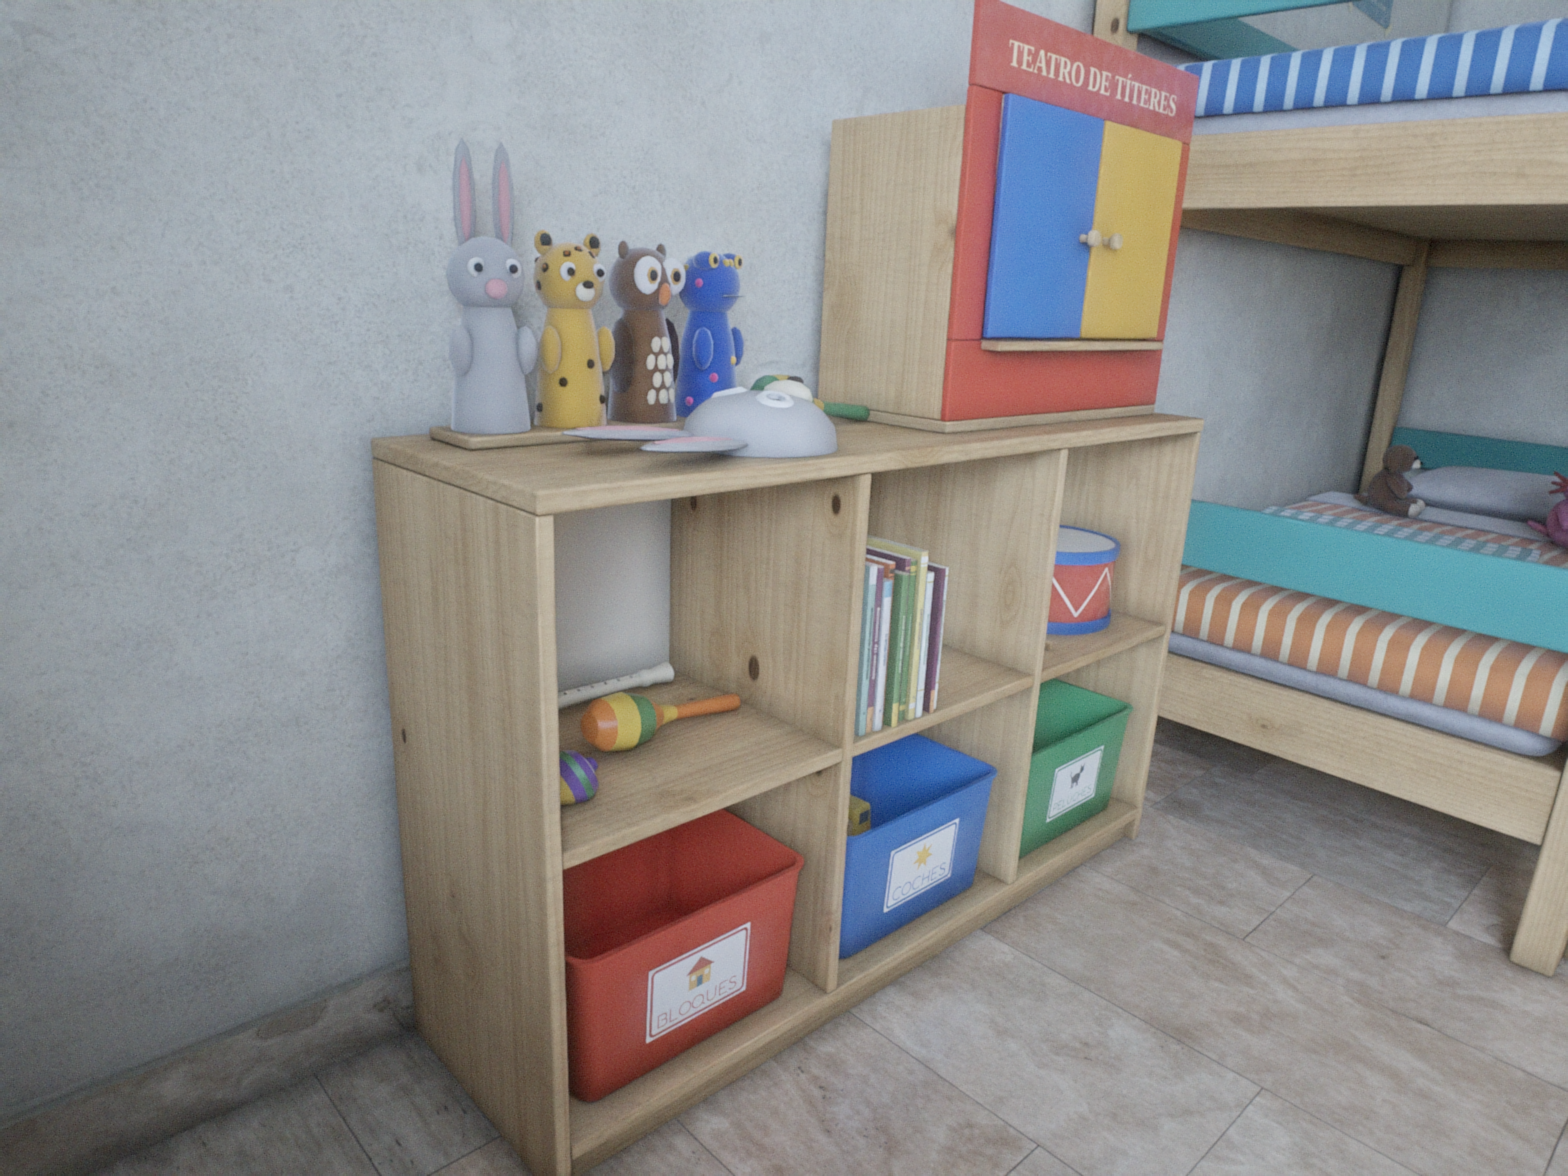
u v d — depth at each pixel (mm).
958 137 1247
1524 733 1577
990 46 1221
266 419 1057
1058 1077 1306
